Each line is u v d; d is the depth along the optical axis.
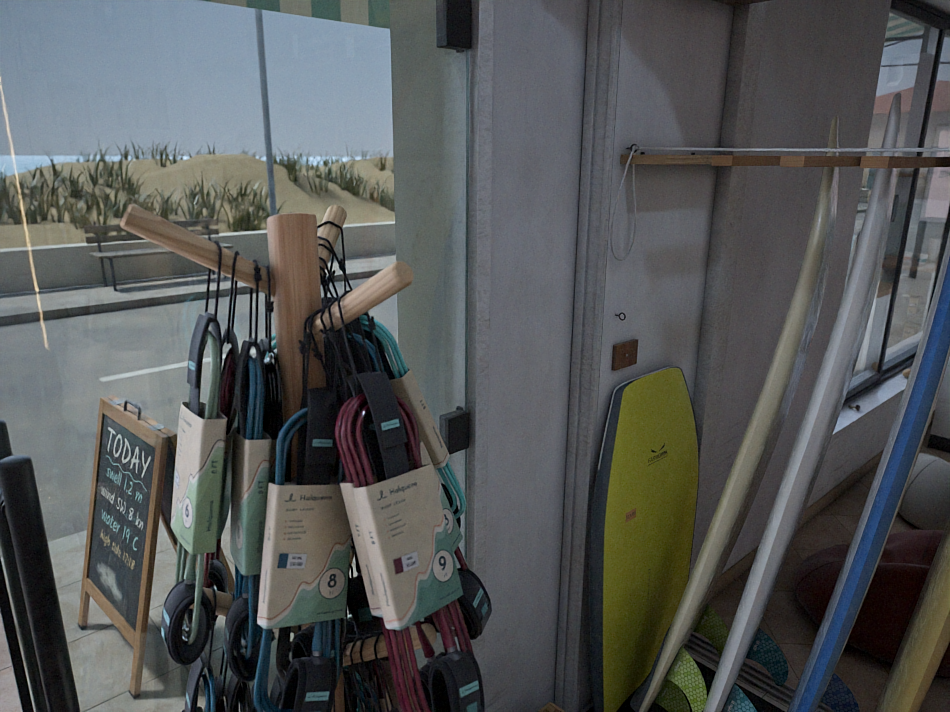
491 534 1.797
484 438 1.564
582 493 1.934
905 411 1.362
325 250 0.959
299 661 0.831
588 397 1.851
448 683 0.808
